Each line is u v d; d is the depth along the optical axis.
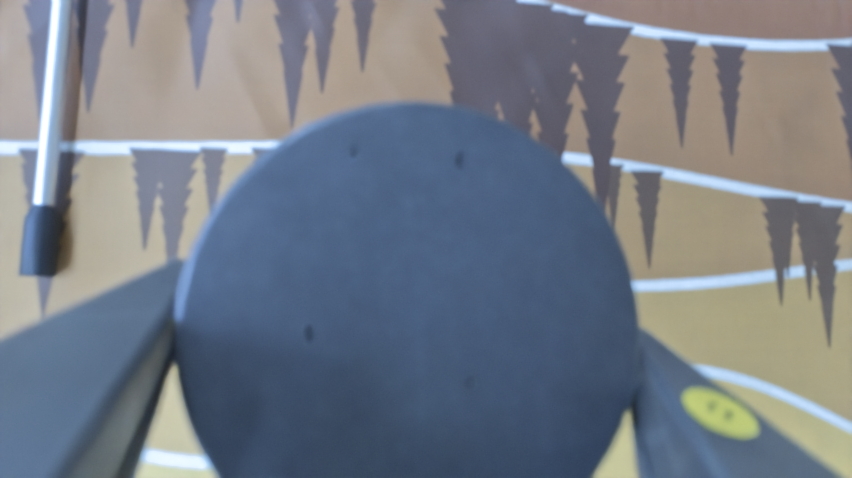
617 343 0.095
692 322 0.212
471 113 0.094
